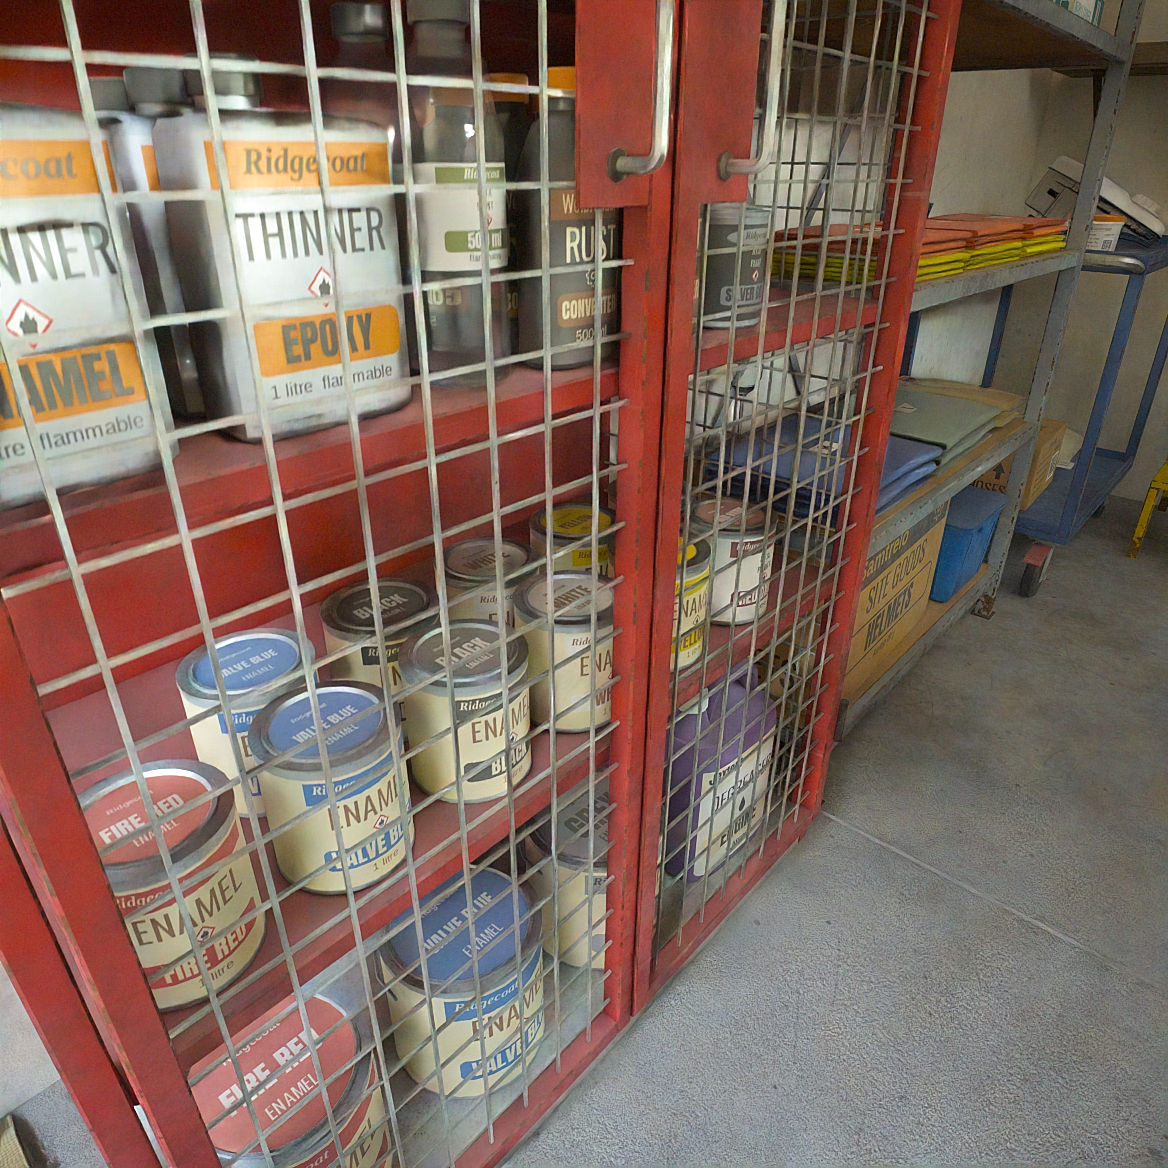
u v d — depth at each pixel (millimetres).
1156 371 2363
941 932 1177
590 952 847
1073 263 1588
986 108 2164
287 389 444
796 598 1046
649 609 702
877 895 1239
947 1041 1027
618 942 878
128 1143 491
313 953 571
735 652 932
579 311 594
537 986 887
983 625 1972
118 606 846
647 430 618
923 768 1502
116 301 369
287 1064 558
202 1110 693
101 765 391
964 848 1324
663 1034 1038
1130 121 2389
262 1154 659
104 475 387
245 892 546
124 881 470
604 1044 929
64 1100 952
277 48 788
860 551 1048
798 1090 973
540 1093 864
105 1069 463
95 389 372
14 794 352
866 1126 934
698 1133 928
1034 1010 1063
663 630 718
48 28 650
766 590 987
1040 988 1093
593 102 477
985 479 2177
